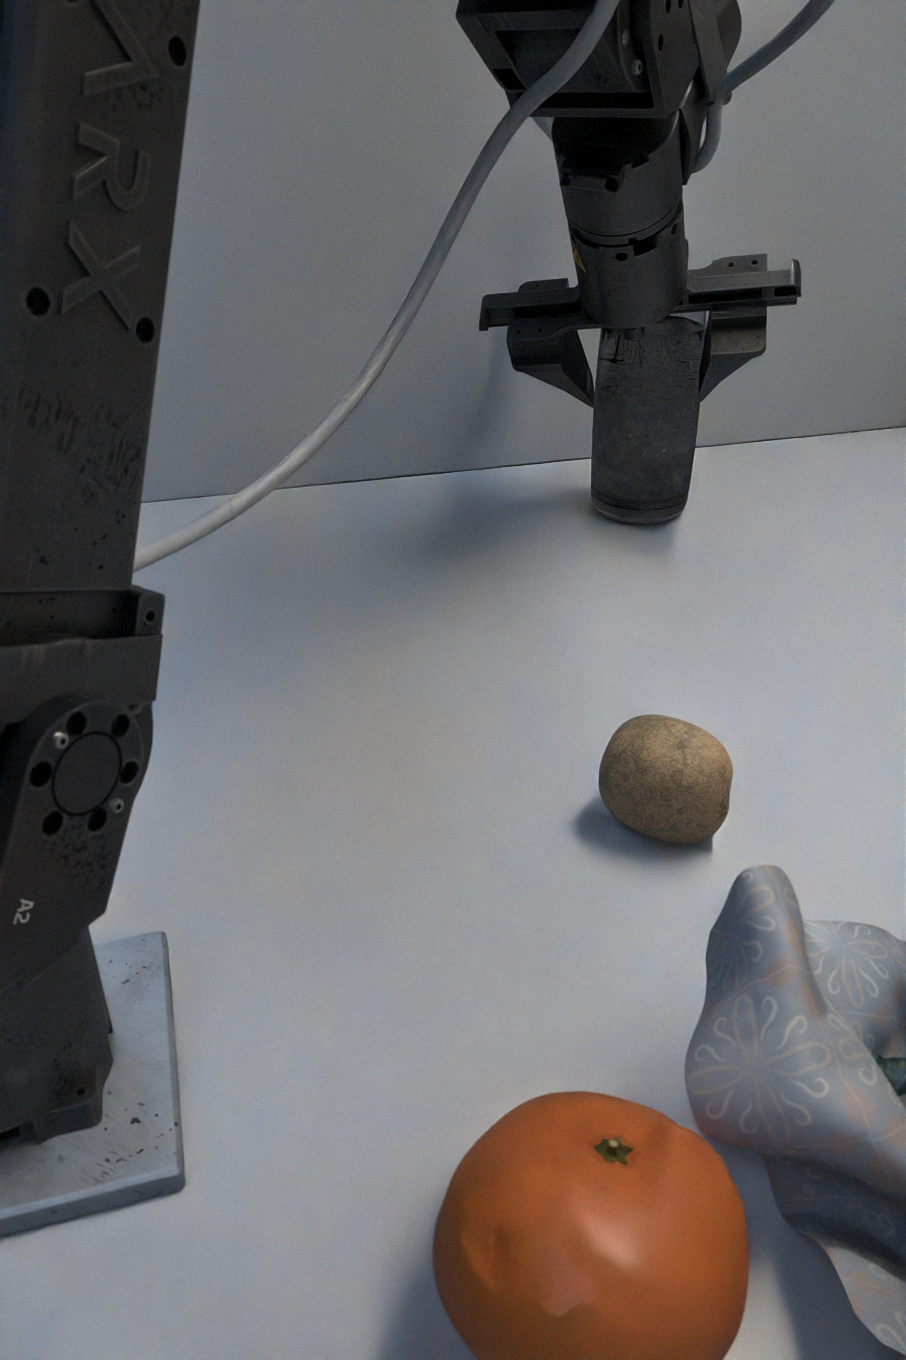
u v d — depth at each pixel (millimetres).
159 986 326
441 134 673
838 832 405
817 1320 246
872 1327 219
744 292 562
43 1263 259
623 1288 206
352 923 363
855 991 300
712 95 471
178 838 404
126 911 369
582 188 470
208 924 363
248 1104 299
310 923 363
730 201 747
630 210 484
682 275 543
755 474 775
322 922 363
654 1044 316
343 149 662
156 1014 316
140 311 241
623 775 383
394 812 418
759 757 450
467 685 506
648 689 502
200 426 718
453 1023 324
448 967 345
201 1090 303
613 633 553
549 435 793
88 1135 280
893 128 756
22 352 218
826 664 522
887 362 846
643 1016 326
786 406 839
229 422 722
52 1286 254
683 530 679
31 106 207
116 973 331
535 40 416
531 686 505
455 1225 225
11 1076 263
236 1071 309
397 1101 299
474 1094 301
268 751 457
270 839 404
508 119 419
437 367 744
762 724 474
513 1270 212
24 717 236
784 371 824
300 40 627
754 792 428
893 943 323
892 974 311
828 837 403
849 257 793
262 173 655
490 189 698
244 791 431
